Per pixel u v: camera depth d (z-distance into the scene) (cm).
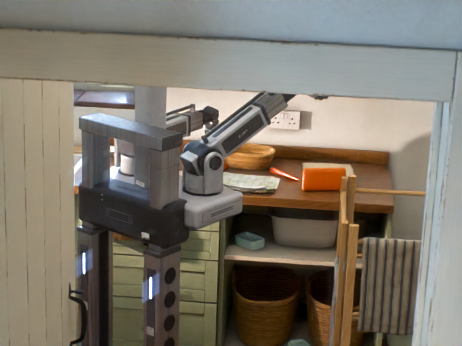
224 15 193.9
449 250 201.0
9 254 269.9
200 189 411.2
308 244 494.3
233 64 194.9
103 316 434.9
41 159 293.5
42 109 291.6
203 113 465.1
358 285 529.9
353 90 194.1
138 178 414.8
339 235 447.3
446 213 199.0
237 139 415.6
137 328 495.6
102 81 198.1
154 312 406.6
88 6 195.8
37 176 290.7
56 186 311.1
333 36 193.1
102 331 436.3
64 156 318.0
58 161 311.5
